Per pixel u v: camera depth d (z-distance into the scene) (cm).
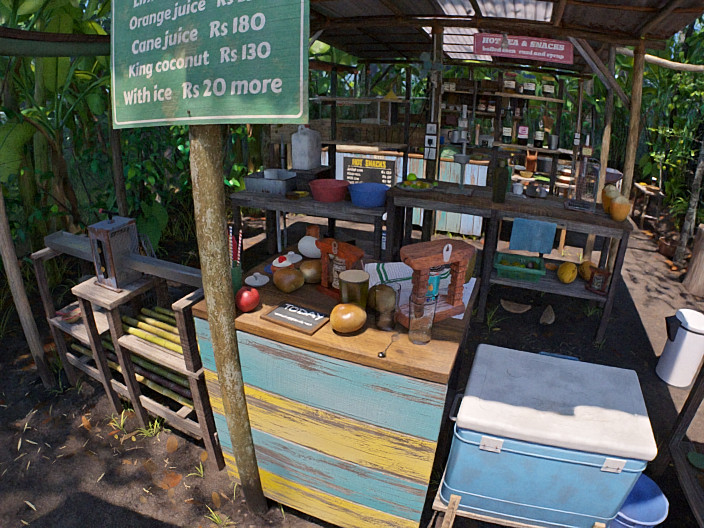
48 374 195.3
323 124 346.4
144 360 208.2
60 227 365.5
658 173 612.5
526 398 110.4
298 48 73.2
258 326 108.6
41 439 162.0
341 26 310.3
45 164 498.6
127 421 184.4
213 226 99.1
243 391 120.0
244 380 118.9
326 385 106.3
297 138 324.8
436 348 100.2
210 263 102.3
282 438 122.4
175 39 82.9
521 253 415.4
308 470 122.9
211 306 107.1
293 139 326.7
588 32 240.1
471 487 111.9
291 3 70.4
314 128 350.8
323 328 108.4
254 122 82.3
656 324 274.7
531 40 348.5
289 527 138.7
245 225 466.7
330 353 101.7
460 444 108.4
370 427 105.6
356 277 110.2
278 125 355.4
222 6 75.8
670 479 145.1
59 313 189.9
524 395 111.7
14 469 143.9
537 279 269.7
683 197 576.0
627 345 251.1
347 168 479.8
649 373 219.4
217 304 106.5
